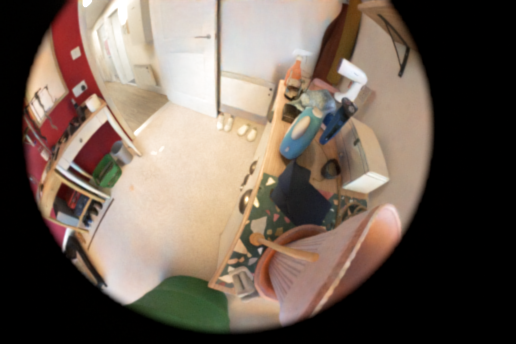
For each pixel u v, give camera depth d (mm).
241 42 980
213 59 1026
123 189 853
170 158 1176
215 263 541
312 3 451
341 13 337
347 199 191
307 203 205
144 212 757
